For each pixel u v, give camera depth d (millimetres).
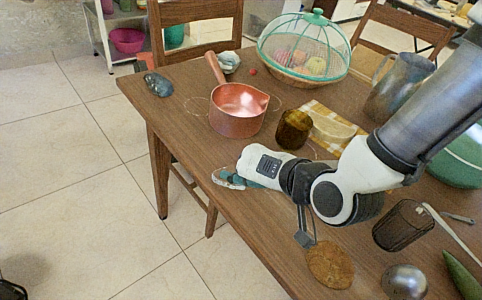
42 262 1087
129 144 1591
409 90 741
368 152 290
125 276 1103
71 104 1739
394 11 1280
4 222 1169
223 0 1003
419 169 269
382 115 802
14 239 1129
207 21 2993
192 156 613
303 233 390
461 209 639
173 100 739
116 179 1412
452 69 232
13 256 1085
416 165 277
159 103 721
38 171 1366
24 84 1793
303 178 370
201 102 754
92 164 1451
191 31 2755
